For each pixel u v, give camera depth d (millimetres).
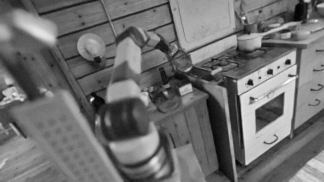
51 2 929
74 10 983
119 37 653
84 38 1012
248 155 1236
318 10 1414
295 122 1361
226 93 916
